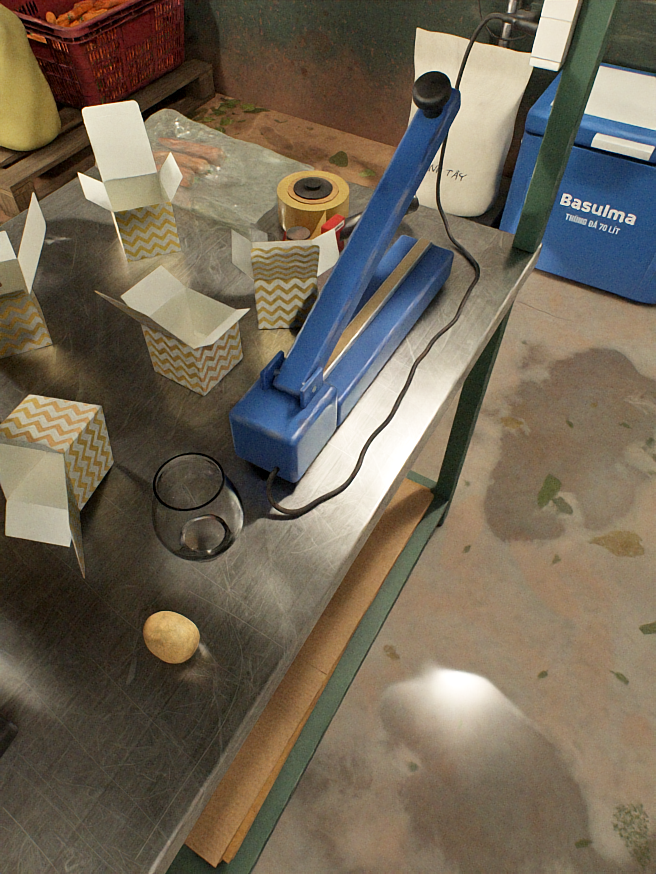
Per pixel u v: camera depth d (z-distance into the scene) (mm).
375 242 682
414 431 751
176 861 1068
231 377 801
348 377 732
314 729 1192
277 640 595
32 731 546
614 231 2003
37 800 516
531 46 2254
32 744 540
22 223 993
